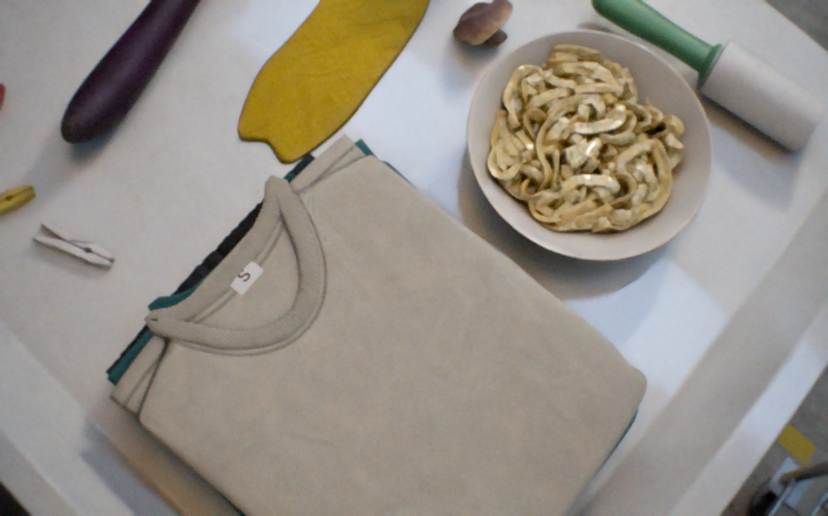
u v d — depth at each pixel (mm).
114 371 688
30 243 768
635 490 682
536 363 671
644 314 757
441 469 652
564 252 713
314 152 794
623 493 689
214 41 825
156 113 804
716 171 795
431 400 667
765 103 765
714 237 778
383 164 716
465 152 796
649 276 767
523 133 762
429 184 787
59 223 773
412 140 799
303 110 801
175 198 781
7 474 633
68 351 741
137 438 722
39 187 783
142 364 671
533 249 772
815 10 1797
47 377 732
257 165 790
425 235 699
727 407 677
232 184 785
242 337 679
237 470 645
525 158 751
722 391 696
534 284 688
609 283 765
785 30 840
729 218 783
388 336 680
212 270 718
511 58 765
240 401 663
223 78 814
